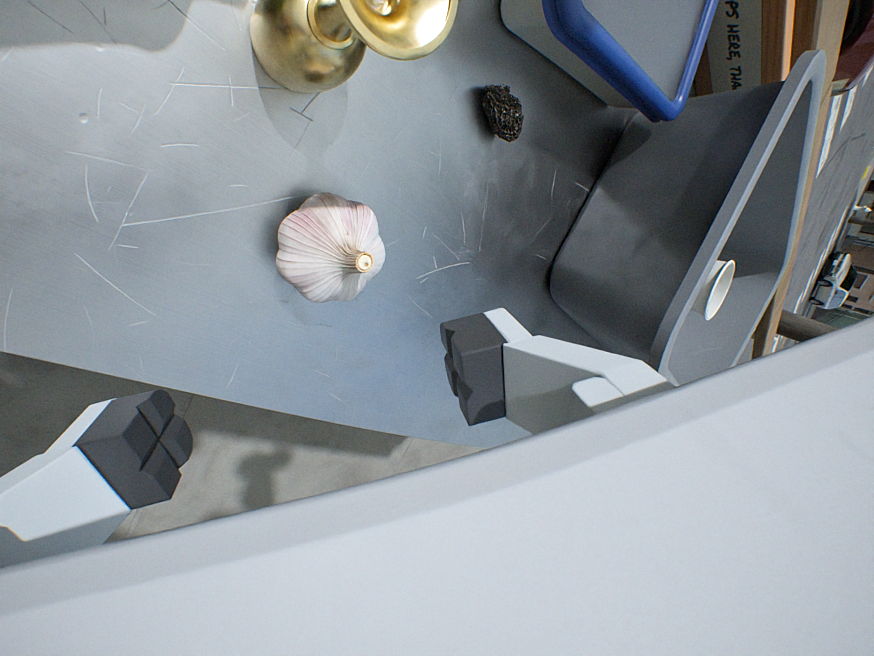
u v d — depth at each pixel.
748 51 0.321
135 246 0.155
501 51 0.228
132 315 0.165
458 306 0.300
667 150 0.291
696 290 0.231
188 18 0.134
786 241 0.425
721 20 0.310
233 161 0.167
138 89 0.134
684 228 0.260
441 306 0.289
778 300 0.948
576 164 0.319
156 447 0.068
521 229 0.309
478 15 0.208
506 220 0.294
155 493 0.065
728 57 0.338
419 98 0.209
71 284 0.146
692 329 0.538
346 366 0.257
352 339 0.251
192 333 0.186
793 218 0.385
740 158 0.244
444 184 0.245
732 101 0.262
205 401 1.039
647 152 0.305
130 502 0.064
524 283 0.340
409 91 0.204
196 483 1.118
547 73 0.258
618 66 0.212
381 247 0.196
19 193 0.125
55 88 0.120
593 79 0.260
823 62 0.232
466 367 0.069
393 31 0.103
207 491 1.154
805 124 0.276
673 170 0.281
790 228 0.401
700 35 0.256
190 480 1.101
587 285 0.309
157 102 0.140
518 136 0.244
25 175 0.124
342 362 0.253
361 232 0.178
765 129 0.222
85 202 0.138
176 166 0.153
